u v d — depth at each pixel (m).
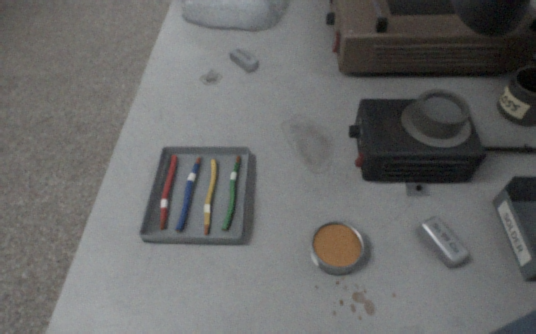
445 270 0.430
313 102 0.617
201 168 0.535
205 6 0.827
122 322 0.407
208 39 0.744
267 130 0.581
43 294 1.300
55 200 1.551
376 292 0.417
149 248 0.462
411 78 0.647
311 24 0.765
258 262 0.445
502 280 0.420
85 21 2.442
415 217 0.475
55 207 1.528
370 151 0.470
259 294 0.421
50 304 1.277
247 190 0.512
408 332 0.390
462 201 0.487
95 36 2.323
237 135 0.577
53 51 2.238
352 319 0.400
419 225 0.468
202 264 0.446
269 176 0.525
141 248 0.462
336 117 0.593
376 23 0.580
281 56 0.700
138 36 2.304
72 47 2.257
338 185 0.511
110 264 0.450
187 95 0.640
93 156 1.696
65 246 1.415
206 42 0.738
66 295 0.428
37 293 1.303
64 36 2.338
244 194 0.484
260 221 0.480
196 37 0.751
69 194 1.567
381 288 0.420
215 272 0.439
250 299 0.418
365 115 0.508
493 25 0.472
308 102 0.618
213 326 0.401
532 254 0.405
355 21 0.606
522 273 0.421
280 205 0.494
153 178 0.506
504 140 0.550
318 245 0.438
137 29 2.355
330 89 0.636
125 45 2.248
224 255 0.453
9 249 1.415
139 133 0.587
